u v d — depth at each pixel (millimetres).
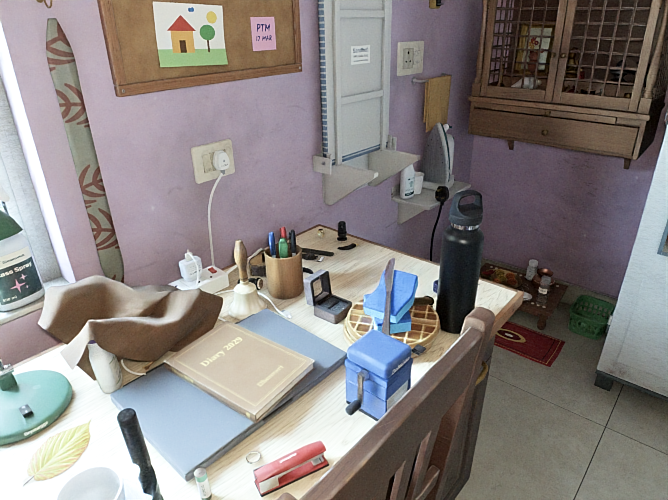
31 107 802
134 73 914
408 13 1551
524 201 2153
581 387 1679
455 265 813
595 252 2017
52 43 766
